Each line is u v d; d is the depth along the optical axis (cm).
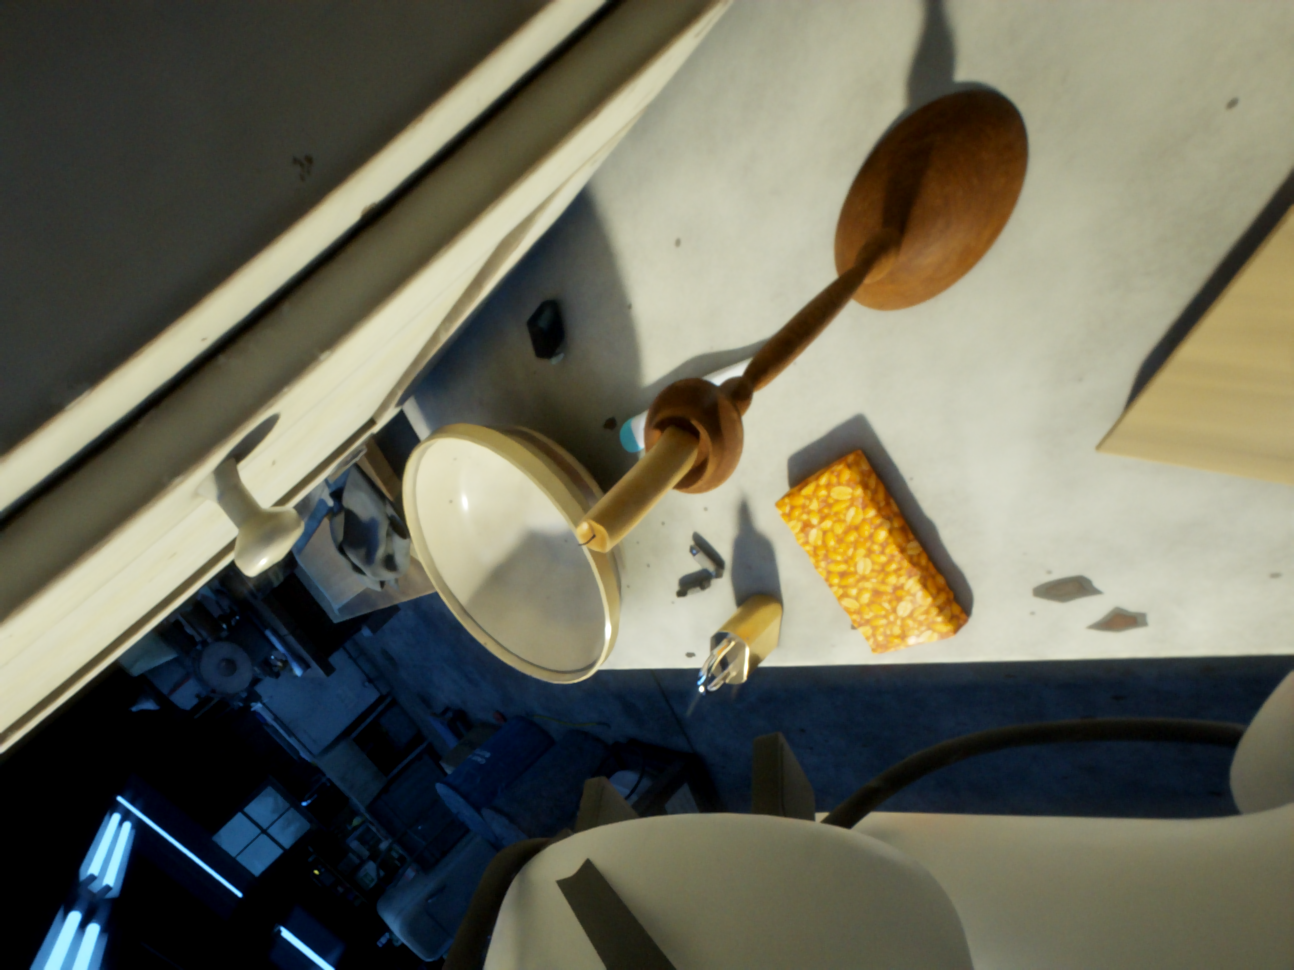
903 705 136.2
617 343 34.7
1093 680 106.3
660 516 41.2
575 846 10.0
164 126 13.3
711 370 32.0
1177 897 8.0
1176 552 24.8
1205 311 20.3
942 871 10.7
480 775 292.3
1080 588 27.7
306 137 14.3
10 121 12.3
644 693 207.0
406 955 622.6
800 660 41.7
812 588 36.9
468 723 384.0
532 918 9.7
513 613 56.5
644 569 46.0
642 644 53.1
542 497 47.7
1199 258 19.6
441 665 339.6
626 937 7.3
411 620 321.9
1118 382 22.6
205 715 476.3
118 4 12.6
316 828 530.6
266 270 15.3
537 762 269.3
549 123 18.9
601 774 255.3
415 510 50.5
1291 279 17.9
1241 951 7.3
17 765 429.6
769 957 7.0
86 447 15.9
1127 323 21.5
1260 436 20.2
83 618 28.0
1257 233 18.7
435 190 18.0
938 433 27.2
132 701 306.5
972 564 29.9
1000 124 20.2
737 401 21.0
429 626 308.8
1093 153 19.6
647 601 48.4
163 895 500.5
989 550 29.0
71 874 438.4
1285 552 22.8
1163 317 20.9
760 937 7.2
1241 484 22.4
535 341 35.9
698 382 19.6
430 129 16.1
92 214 13.1
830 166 23.8
